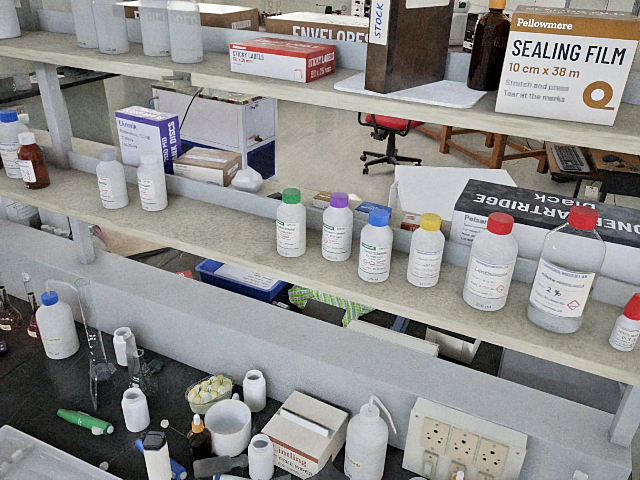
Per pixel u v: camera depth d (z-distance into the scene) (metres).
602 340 0.734
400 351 1.093
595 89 0.581
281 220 0.875
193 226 0.994
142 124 1.159
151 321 1.254
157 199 1.033
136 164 1.225
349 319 1.403
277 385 1.153
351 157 5.044
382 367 1.050
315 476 0.970
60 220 1.755
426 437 0.964
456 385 1.012
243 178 1.072
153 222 1.003
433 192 2.233
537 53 0.585
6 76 4.138
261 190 1.149
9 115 1.114
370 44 0.662
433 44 0.708
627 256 0.795
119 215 1.024
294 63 0.729
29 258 1.369
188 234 0.966
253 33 0.878
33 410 1.132
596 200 4.327
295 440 0.992
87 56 0.857
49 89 1.134
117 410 1.139
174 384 1.211
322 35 0.856
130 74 0.829
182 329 1.215
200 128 3.796
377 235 0.805
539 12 0.587
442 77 0.752
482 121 0.625
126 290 1.255
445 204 2.131
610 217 0.850
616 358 0.702
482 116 0.623
